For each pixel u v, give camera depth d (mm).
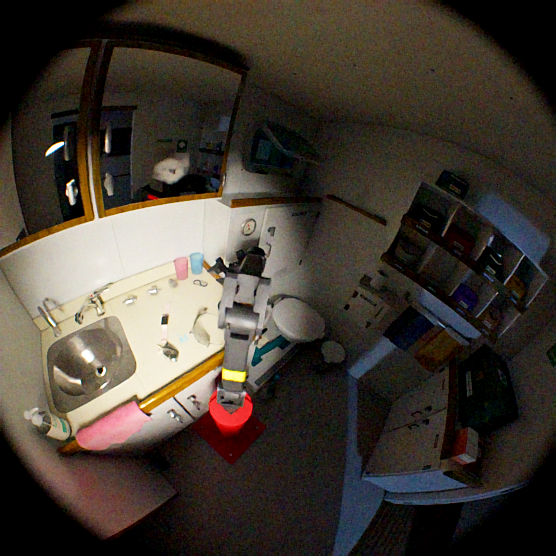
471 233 663
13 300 189
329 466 865
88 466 171
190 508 453
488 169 476
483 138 343
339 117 816
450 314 861
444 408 661
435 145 621
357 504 607
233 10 116
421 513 420
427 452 505
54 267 342
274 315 1315
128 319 567
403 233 930
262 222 869
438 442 499
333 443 1017
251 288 350
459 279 660
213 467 731
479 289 691
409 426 783
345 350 1506
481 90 142
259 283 334
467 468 287
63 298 407
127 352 471
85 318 479
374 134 802
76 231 377
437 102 323
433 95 298
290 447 958
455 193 561
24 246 166
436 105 344
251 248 641
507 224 497
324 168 1086
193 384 560
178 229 744
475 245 614
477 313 617
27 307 261
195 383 568
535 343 410
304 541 375
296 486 726
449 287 738
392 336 1092
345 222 1144
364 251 1130
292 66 378
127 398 362
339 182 1064
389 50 192
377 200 960
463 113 292
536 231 368
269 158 5997
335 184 1086
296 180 1180
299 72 414
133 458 463
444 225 672
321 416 1190
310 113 835
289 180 1127
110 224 480
